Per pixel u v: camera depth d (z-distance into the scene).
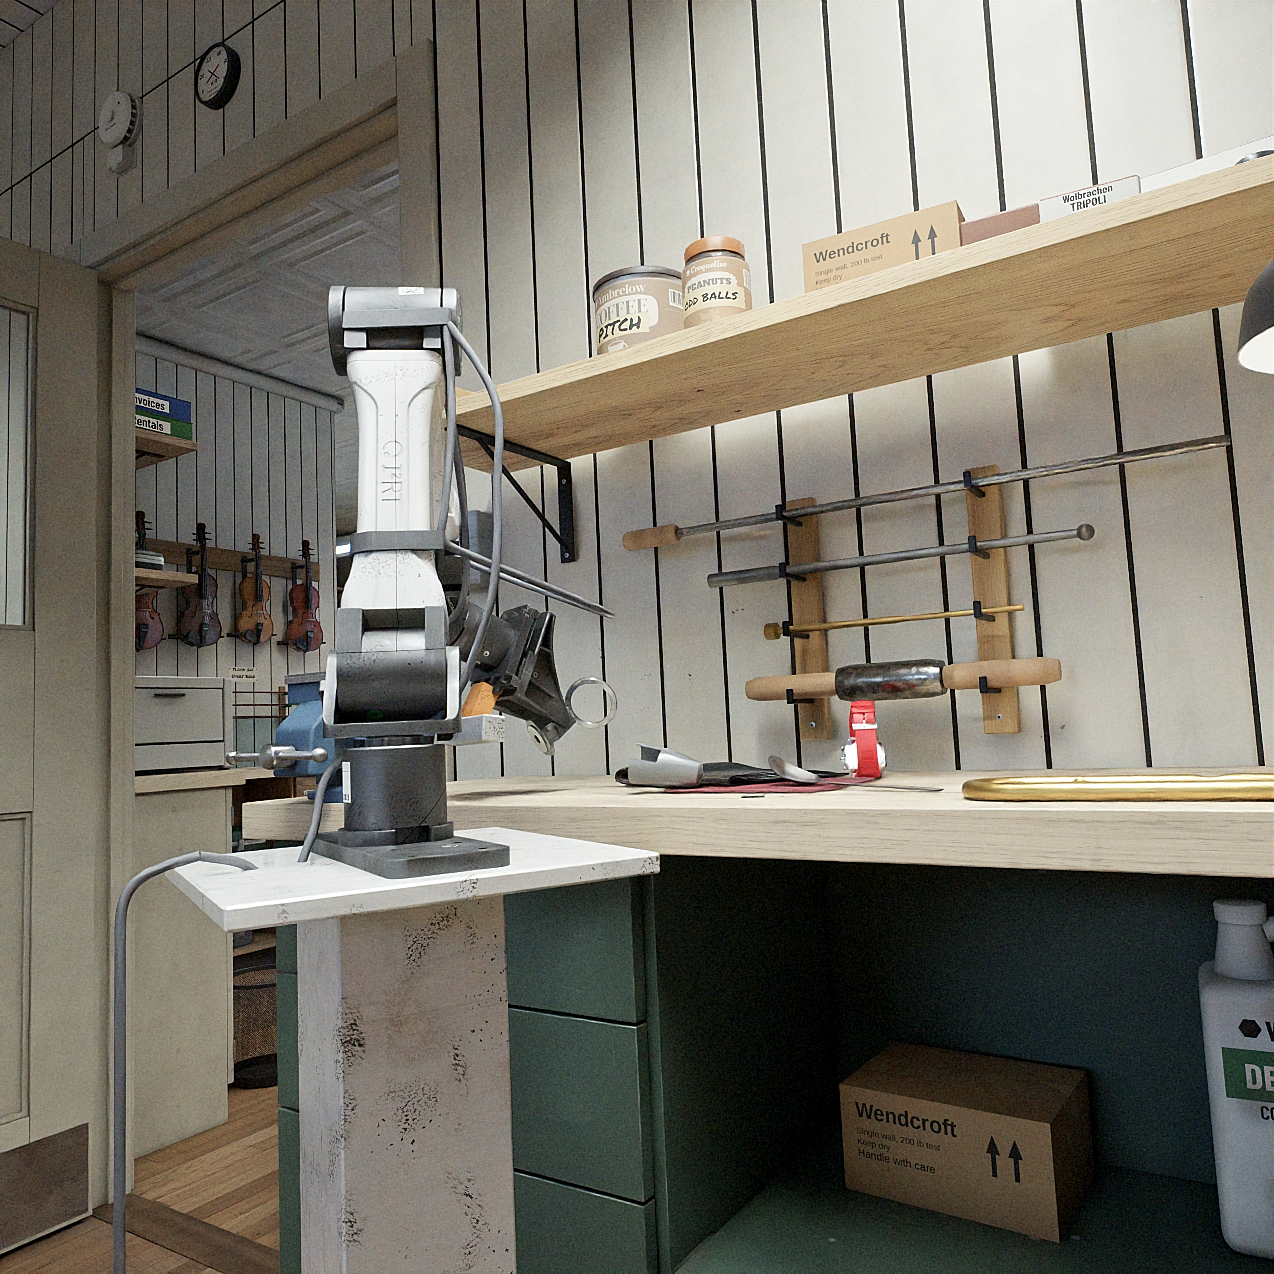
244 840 4.199
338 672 0.601
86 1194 2.013
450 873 0.518
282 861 0.604
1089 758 1.047
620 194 1.427
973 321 0.987
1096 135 1.075
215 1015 2.516
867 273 1.005
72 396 2.134
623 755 1.373
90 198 2.258
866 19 1.231
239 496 4.715
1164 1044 0.973
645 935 0.860
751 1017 0.990
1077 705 1.056
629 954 0.845
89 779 2.092
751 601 1.276
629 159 1.422
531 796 0.987
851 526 1.207
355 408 5.423
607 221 1.438
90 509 2.145
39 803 2.004
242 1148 2.347
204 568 4.366
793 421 1.257
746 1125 0.962
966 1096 0.932
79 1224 2.005
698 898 0.923
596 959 0.863
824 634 1.204
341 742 1.028
